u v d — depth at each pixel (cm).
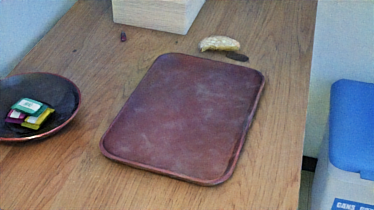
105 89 86.4
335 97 131.2
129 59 94.0
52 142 75.5
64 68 90.9
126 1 100.3
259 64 94.1
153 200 67.3
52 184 68.9
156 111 81.2
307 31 104.5
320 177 137.7
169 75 89.3
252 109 80.0
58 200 66.8
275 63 94.6
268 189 69.5
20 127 77.1
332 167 116.4
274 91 87.6
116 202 66.8
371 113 125.5
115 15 103.3
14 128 76.9
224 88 86.8
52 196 67.3
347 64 138.2
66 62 92.5
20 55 97.0
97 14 107.2
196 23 105.6
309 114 152.7
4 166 71.3
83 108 82.1
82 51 95.6
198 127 78.5
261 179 71.0
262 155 74.8
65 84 82.4
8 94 81.4
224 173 70.3
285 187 69.9
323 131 155.6
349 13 128.5
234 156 71.6
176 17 99.4
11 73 89.2
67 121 74.0
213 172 70.9
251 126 80.0
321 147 148.3
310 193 159.7
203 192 68.7
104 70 90.9
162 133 77.1
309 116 153.2
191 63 91.8
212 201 67.5
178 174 68.3
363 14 127.7
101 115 80.9
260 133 78.7
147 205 66.6
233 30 103.8
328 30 133.0
